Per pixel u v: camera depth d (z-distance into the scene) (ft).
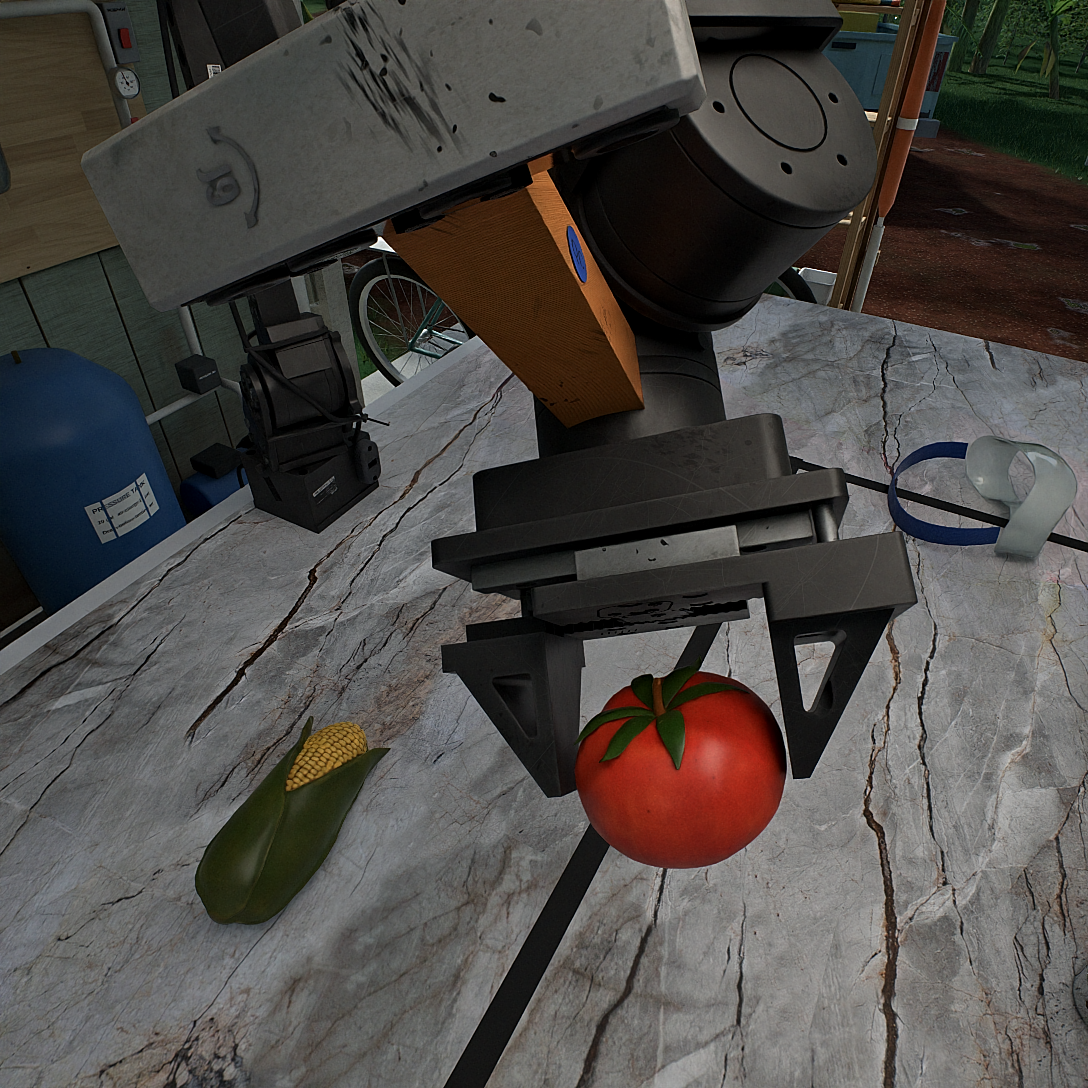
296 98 0.300
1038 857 1.491
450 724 1.746
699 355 0.649
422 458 2.657
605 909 1.408
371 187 0.310
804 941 1.362
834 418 2.942
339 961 1.322
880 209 10.054
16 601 5.890
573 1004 1.274
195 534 2.310
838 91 0.533
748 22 0.477
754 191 0.468
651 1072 1.192
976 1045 1.219
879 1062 1.202
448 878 1.451
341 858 1.479
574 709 0.712
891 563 0.503
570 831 1.536
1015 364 3.397
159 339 6.291
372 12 0.278
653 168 0.501
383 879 1.446
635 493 0.584
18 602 5.909
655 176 0.503
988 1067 1.192
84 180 5.222
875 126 8.987
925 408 3.028
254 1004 1.260
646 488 0.582
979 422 2.945
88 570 5.066
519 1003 1.273
